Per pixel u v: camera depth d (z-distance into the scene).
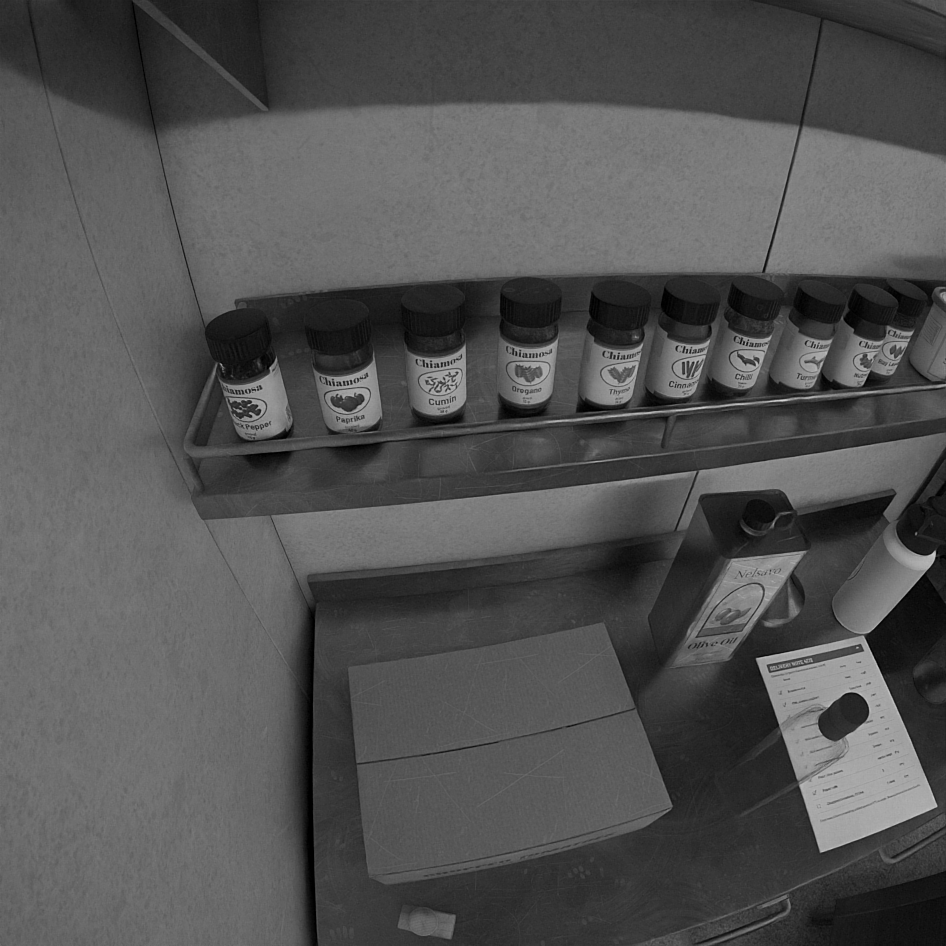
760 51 0.414
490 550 0.812
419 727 0.554
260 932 0.367
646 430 0.422
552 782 0.510
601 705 0.577
